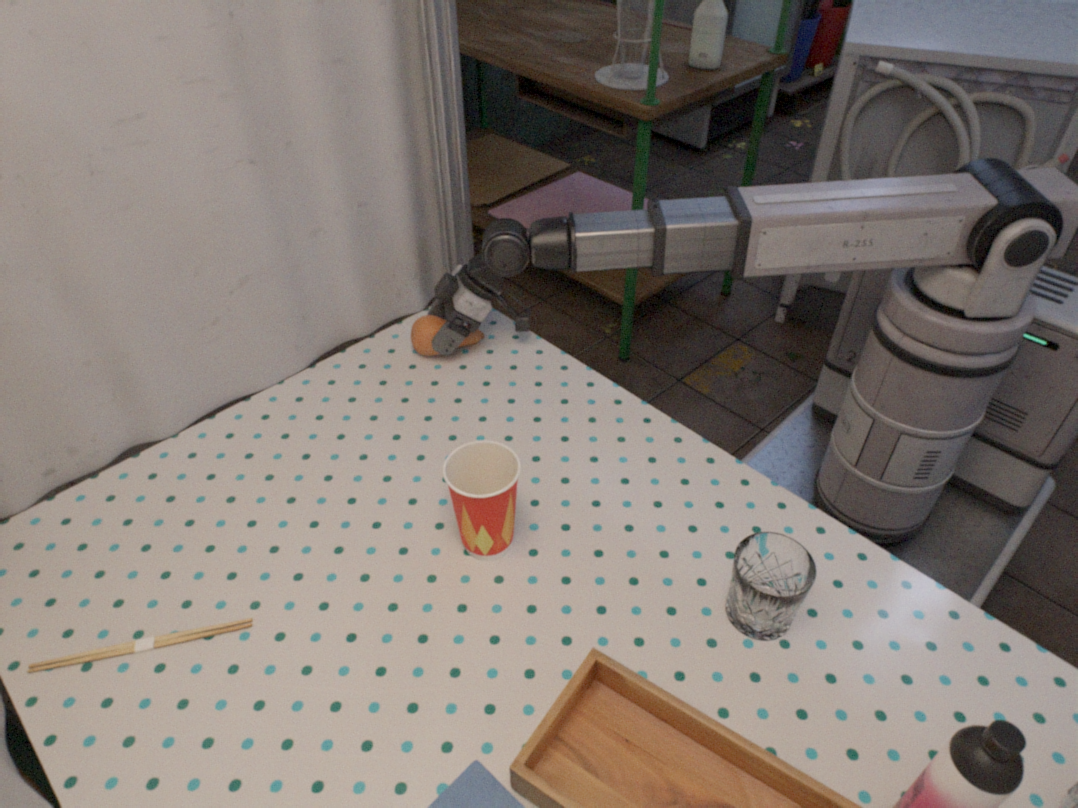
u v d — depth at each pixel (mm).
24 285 885
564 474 1049
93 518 997
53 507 1011
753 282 2689
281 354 1178
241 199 1009
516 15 2364
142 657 847
